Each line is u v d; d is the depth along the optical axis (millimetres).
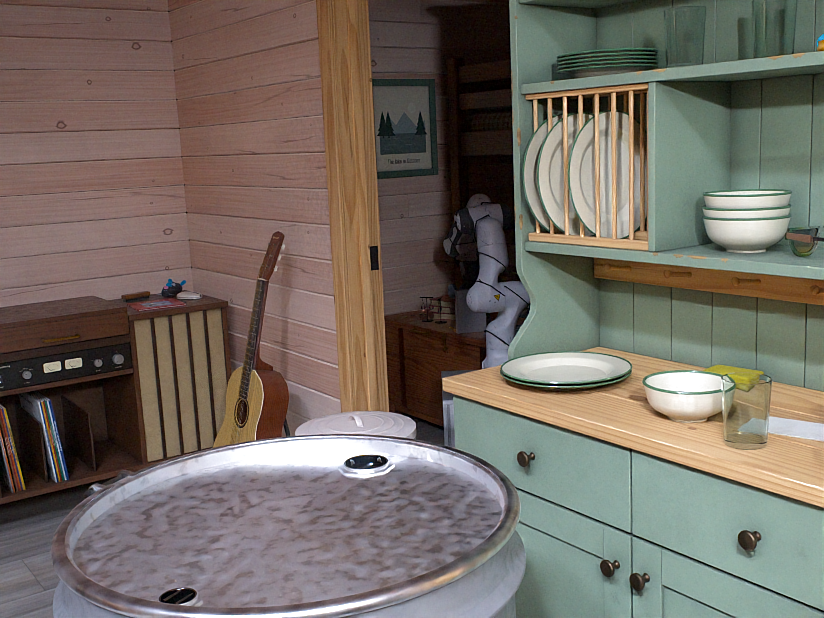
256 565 1178
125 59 3860
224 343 3778
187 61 3858
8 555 3272
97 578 1162
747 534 1367
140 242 3985
